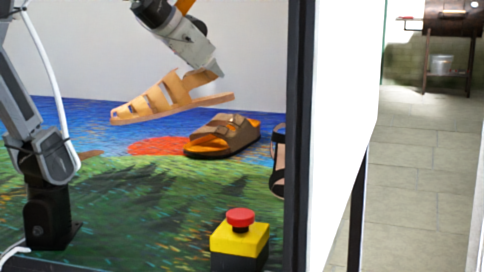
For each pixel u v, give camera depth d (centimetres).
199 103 107.3
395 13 659.7
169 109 105.7
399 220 295.8
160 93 105.4
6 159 126.8
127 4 178.7
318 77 61.1
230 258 75.8
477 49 640.4
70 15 186.3
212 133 127.7
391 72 678.7
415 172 370.4
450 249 263.7
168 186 109.9
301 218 65.9
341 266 248.8
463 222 293.3
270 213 97.0
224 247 75.7
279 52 166.9
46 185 84.4
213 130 128.3
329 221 80.4
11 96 76.8
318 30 59.5
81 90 192.6
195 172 117.9
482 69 644.1
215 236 76.0
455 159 397.3
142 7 97.5
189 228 91.1
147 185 110.4
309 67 60.9
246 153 131.0
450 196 328.9
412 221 294.6
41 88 197.7
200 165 122.4
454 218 298.3
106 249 84.0
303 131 63.0
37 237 83.5
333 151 78.2
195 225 92.2
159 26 101.3
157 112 105.4
